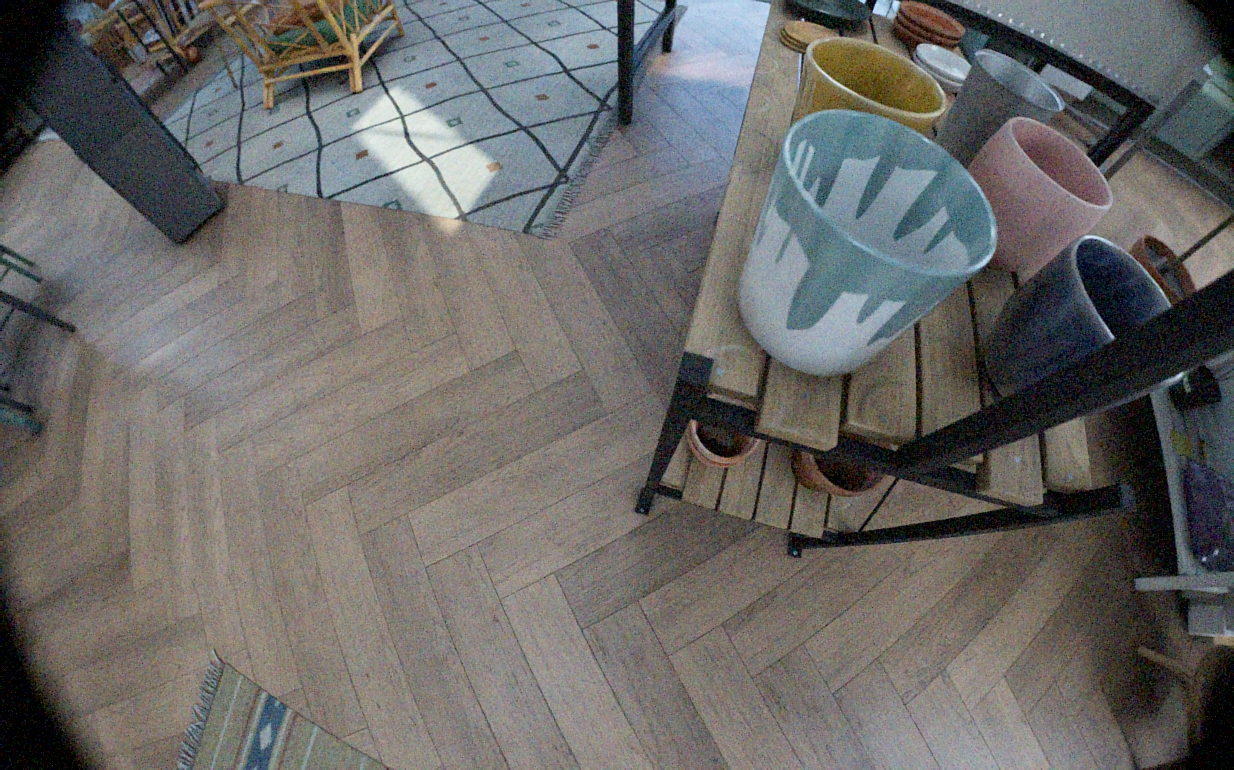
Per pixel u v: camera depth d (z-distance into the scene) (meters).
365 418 1.000
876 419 0.288
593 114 1.536
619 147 1.451
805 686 0.764
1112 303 0.234
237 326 1.114
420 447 0.973
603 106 1.562
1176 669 0.596
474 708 0.736
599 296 1.167
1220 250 1.515
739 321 0.320
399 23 1.863
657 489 0.711
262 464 0.934
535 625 0.816
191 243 1.281
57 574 0.731
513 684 0.762
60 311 1.149
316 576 0.829
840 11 0.618
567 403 1.031
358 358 1.072
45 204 1.516
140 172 1.008
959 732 0.696
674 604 0.841
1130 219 1.506
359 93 1.668
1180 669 0.586
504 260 1.217
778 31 0.555
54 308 1.157
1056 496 0.286
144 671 0.672
